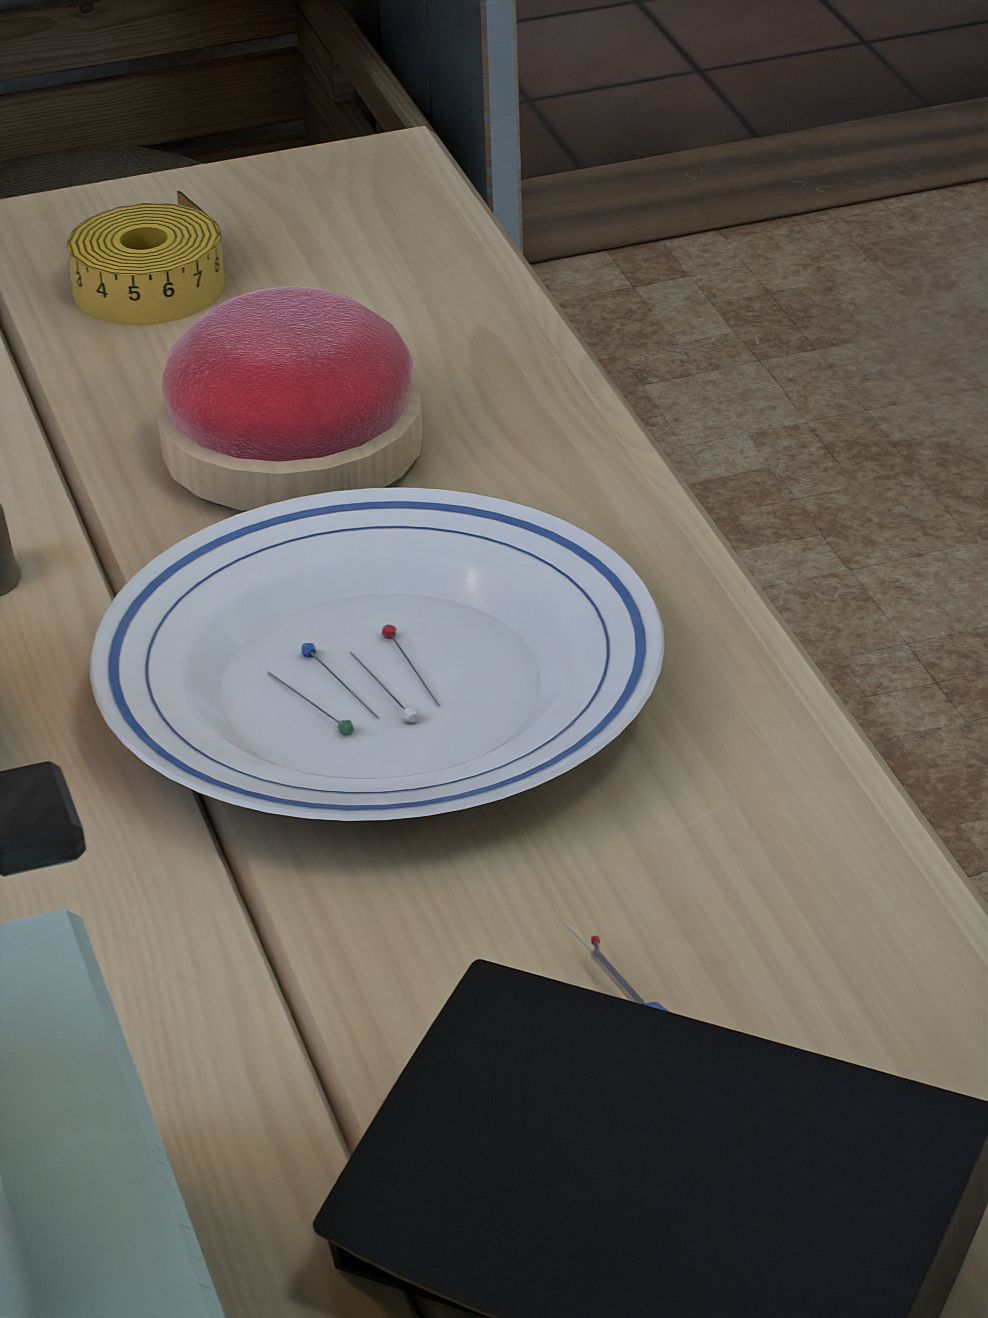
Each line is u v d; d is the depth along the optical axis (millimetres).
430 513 840
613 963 718
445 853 751
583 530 858
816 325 2428
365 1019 706
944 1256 612
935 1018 700
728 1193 622
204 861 751
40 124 2260
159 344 944
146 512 872
